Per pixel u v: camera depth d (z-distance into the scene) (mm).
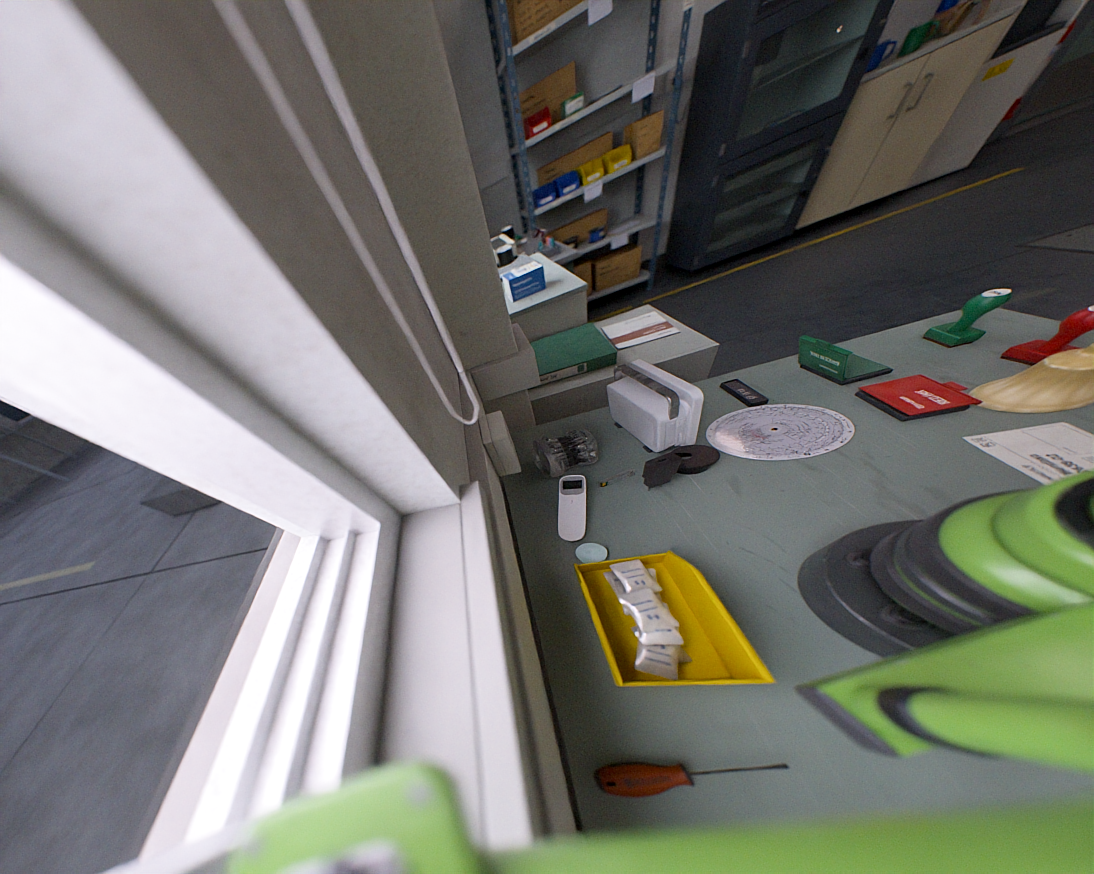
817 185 1948
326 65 101
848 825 52
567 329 1030
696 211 2091
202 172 102
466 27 1653
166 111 95
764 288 1927
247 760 175
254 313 138
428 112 314
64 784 1477
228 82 135
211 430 164
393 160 342
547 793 172
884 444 368
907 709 132
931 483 326
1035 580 168
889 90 1633
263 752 184
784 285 1874
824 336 1498
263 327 144
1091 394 316
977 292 1345
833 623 274
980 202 1718
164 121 93
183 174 100
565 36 1684
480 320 498
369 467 240
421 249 414
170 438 168
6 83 84
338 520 259
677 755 266
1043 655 149
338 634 219
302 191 173
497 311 487
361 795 69
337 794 71
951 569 193
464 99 1858
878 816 213
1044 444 312
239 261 121
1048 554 160
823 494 357
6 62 81
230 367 161
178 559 2529
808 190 1939
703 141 1868
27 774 1603
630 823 251
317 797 72
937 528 208
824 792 227
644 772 251
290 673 213
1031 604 170
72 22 77
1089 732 82
